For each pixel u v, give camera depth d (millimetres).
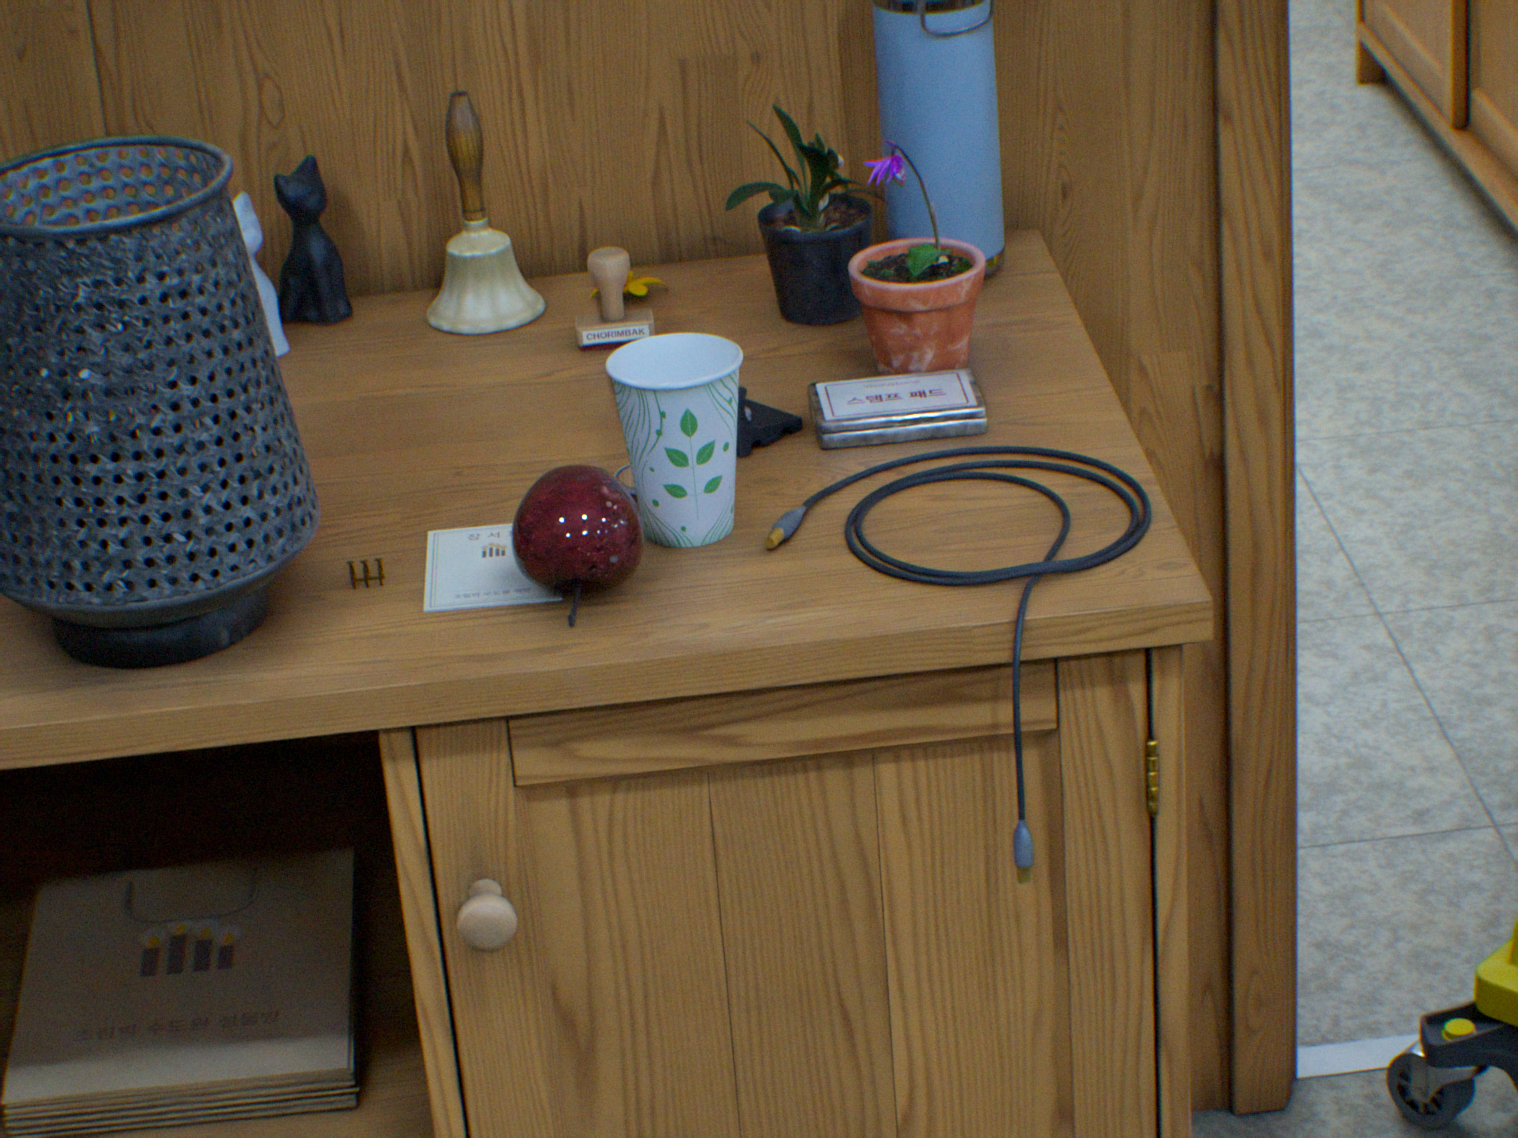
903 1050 2187
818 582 2090
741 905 2130
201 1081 2260
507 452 2289
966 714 2075
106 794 2670
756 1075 2186
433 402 2371
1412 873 3266
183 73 2483
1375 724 3518
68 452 1967
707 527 2140
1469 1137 2897
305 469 2067
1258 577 2723
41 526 1990
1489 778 3408
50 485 1978
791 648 2027
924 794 2106
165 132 2502
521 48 2497
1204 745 2802
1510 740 3470
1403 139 5009
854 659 2034
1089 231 2598
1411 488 3990
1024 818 2062
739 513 2181
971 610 2044
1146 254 2610
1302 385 4264
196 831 2610
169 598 1998
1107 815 2113
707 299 2497
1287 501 2710
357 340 2480
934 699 2068
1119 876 2133
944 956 2159
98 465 1968
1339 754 3471
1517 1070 2837
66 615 2012
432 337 2474
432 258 2563
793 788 2097
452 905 2103
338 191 2534
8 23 2454
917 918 2145
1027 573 2064
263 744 2708
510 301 2478
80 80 2478
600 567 2051
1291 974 2941
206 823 2620
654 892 2121
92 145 2046
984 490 2185
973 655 2039
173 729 2016
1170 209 2595
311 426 2352
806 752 2077
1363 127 5064
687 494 2124
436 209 2547
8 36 2458
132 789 2674
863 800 2105
